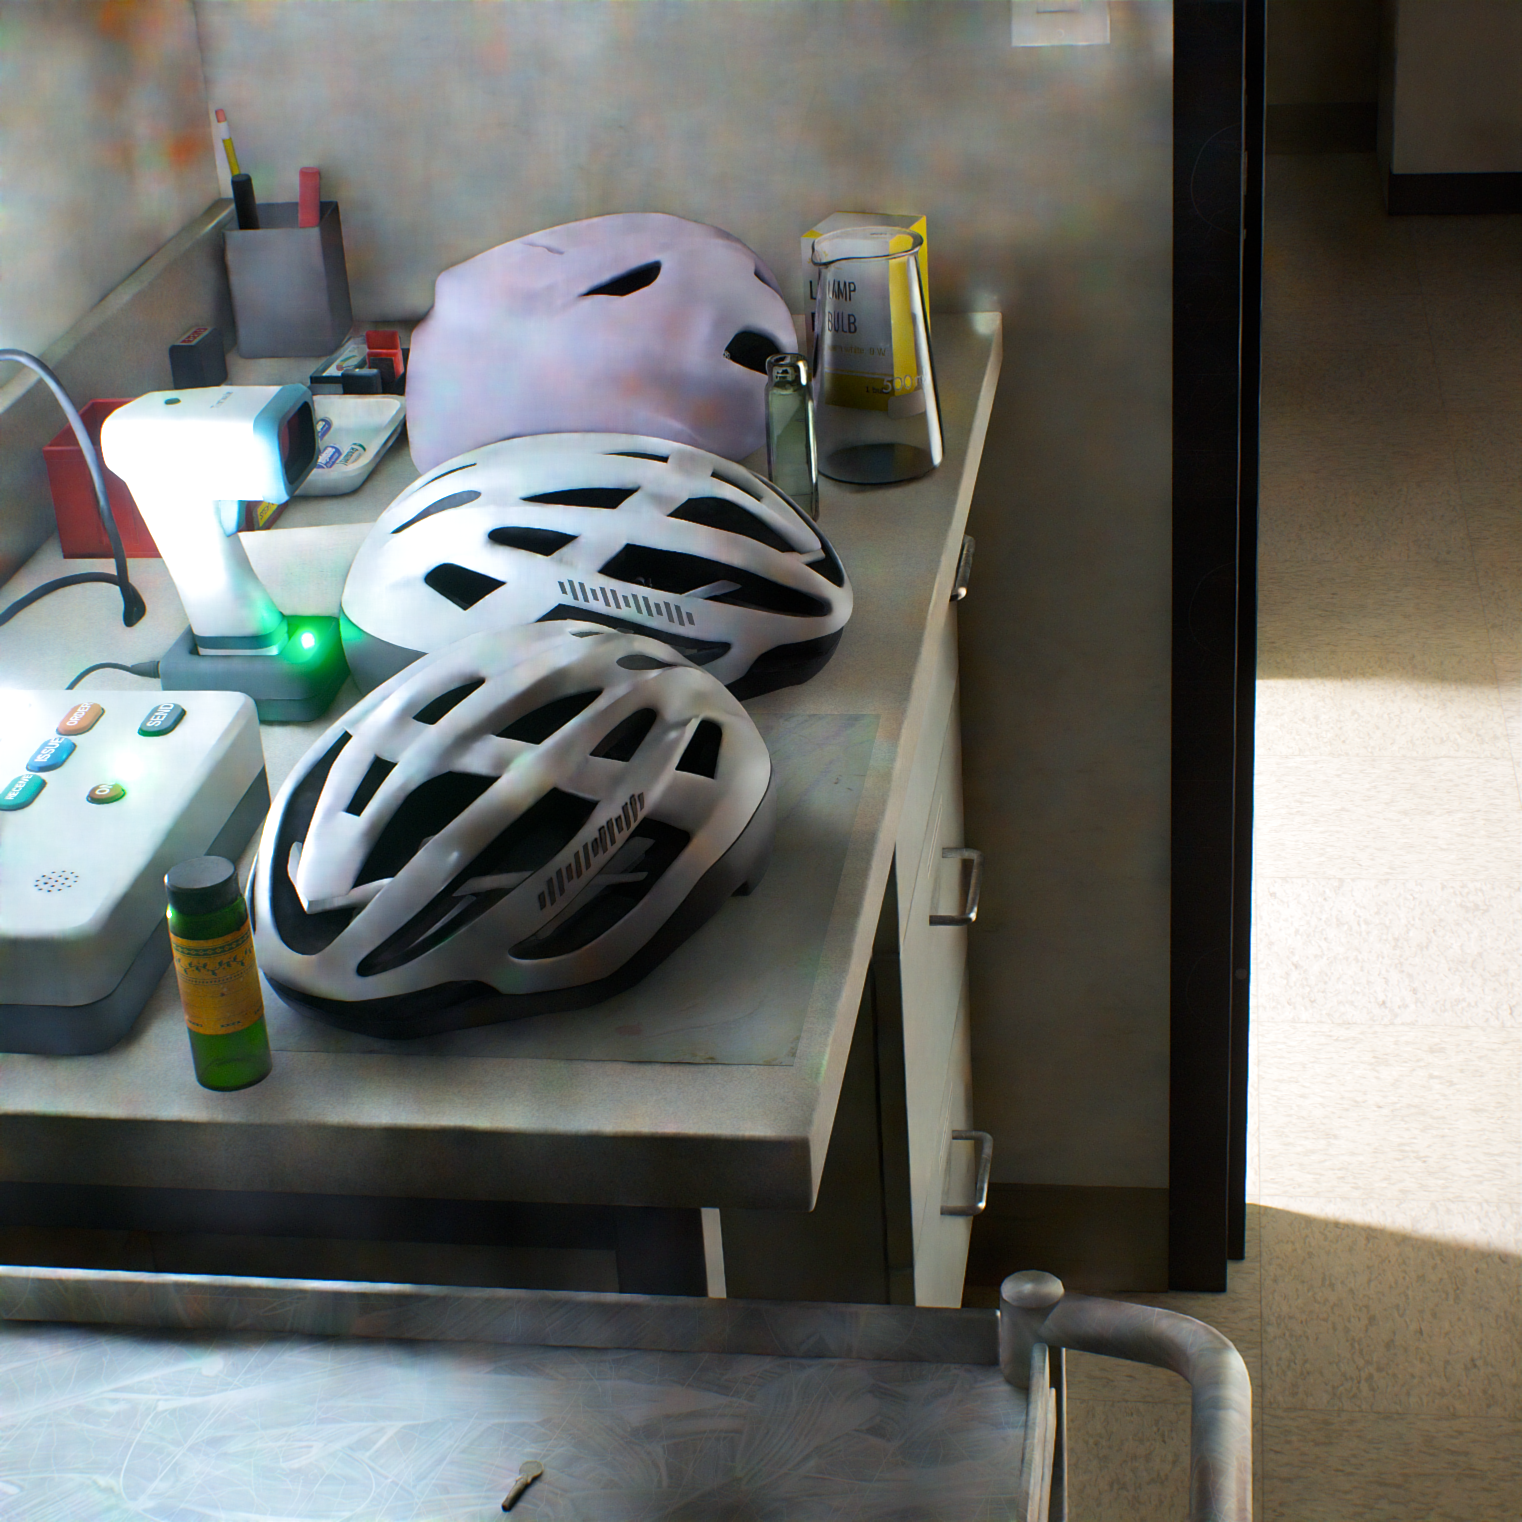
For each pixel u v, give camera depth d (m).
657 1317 1.136
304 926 1.247
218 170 2.189
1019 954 2.397
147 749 1.388
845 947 1.305
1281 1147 2.702
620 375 1.776
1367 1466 2.293
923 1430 1.091
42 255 1.866
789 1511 1.055
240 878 1.401
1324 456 4.324
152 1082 1.237
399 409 1.952
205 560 1.540
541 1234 1.233
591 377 1.771
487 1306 1.146
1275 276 5.148
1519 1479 2.268
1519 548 3.961
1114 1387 2.402
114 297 1.964
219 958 1.197
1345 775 3.379
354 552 1.651
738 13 2.076
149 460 1.503
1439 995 2.927
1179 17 2.018
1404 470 4.252
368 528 1.664
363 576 1.540
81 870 1.278
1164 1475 2.299
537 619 1.495
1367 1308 2.476
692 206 2.146
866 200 2.124
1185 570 2.207
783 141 2.114
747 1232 1.987
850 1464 1.076
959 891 2.290
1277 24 5.796
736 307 1.828
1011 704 2.294
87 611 1.720
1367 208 5.504
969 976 2.414
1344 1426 2.339
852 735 1.500
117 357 1.941
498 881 1.231
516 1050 1.240
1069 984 2.403
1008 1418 1.094
